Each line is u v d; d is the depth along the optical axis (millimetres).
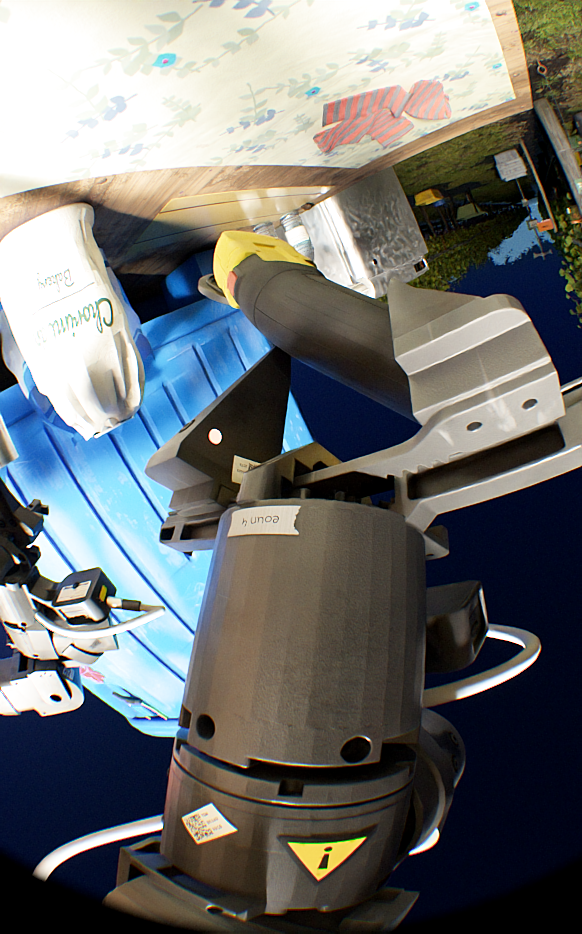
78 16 109
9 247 327
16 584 182
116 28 139
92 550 635
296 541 66
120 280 889
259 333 1078
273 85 307
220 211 717
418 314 80
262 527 70
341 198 1356
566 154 1771
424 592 70
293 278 161
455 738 73
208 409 137
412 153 779
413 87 375
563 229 2861
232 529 75
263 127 405
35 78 141
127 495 723
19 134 187
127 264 778
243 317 1043
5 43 92
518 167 3471
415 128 586
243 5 165
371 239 1436
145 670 626
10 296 333
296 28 214
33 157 230
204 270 976
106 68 176
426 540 82
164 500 785
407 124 515
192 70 231
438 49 288
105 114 235
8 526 217
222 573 69
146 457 774
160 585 726
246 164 519
